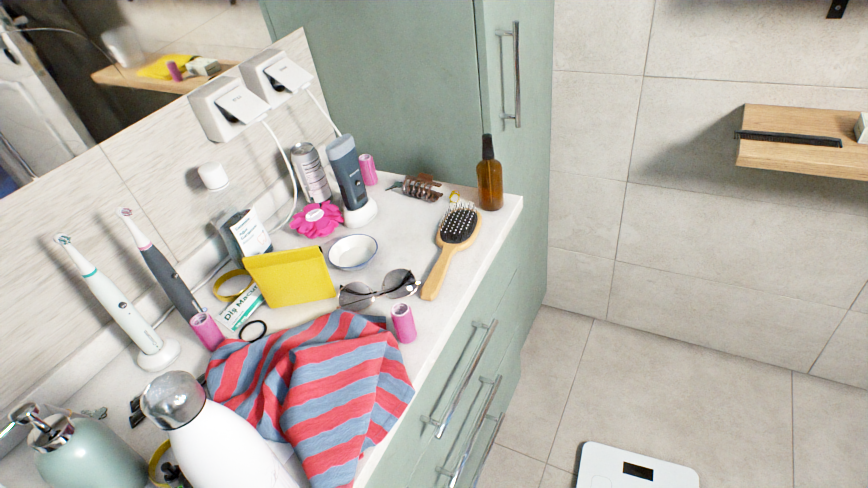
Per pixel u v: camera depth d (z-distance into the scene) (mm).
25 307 676
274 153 1013
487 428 1168
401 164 1139
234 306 826
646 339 1711
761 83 1089
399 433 711
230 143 912
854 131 991
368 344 683
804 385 1524
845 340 1413
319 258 765
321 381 640
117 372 766
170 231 842
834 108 1060
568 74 1258
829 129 1009
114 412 713
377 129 1101
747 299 1465
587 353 1697
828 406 1469
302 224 935
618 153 1339
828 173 940
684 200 1345
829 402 1477
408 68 961
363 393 636
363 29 949
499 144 1029
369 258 884
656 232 1450
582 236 1582
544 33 1138
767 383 1542
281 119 1011
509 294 1088
